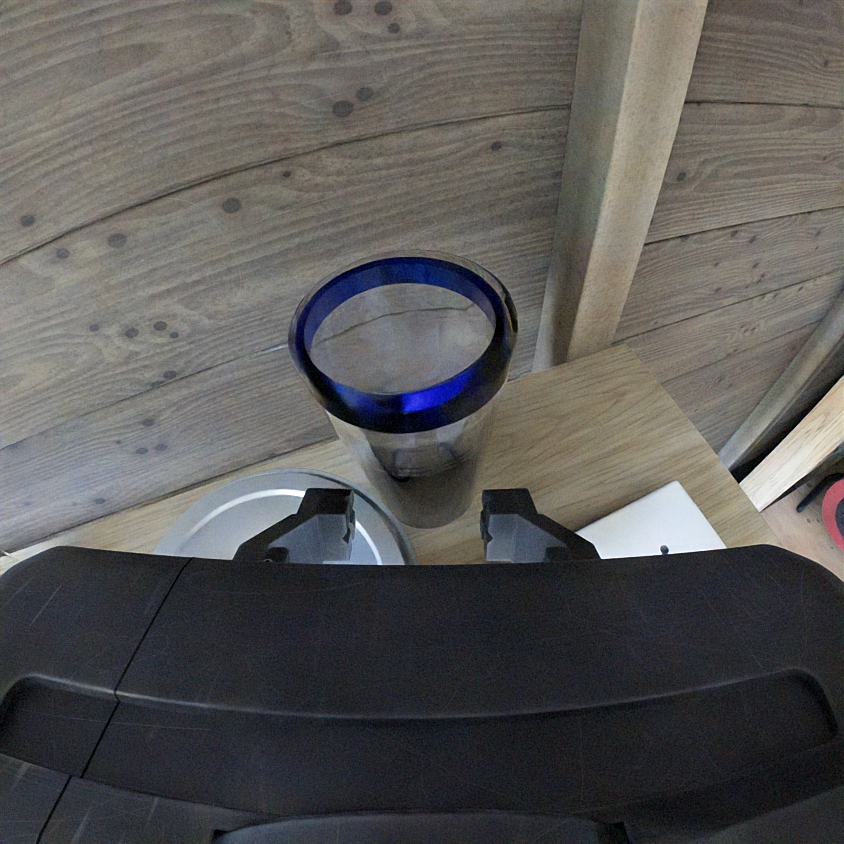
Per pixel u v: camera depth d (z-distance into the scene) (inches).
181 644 2.76
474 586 3.49
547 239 12.04
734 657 2.74
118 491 13.13
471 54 7.49
